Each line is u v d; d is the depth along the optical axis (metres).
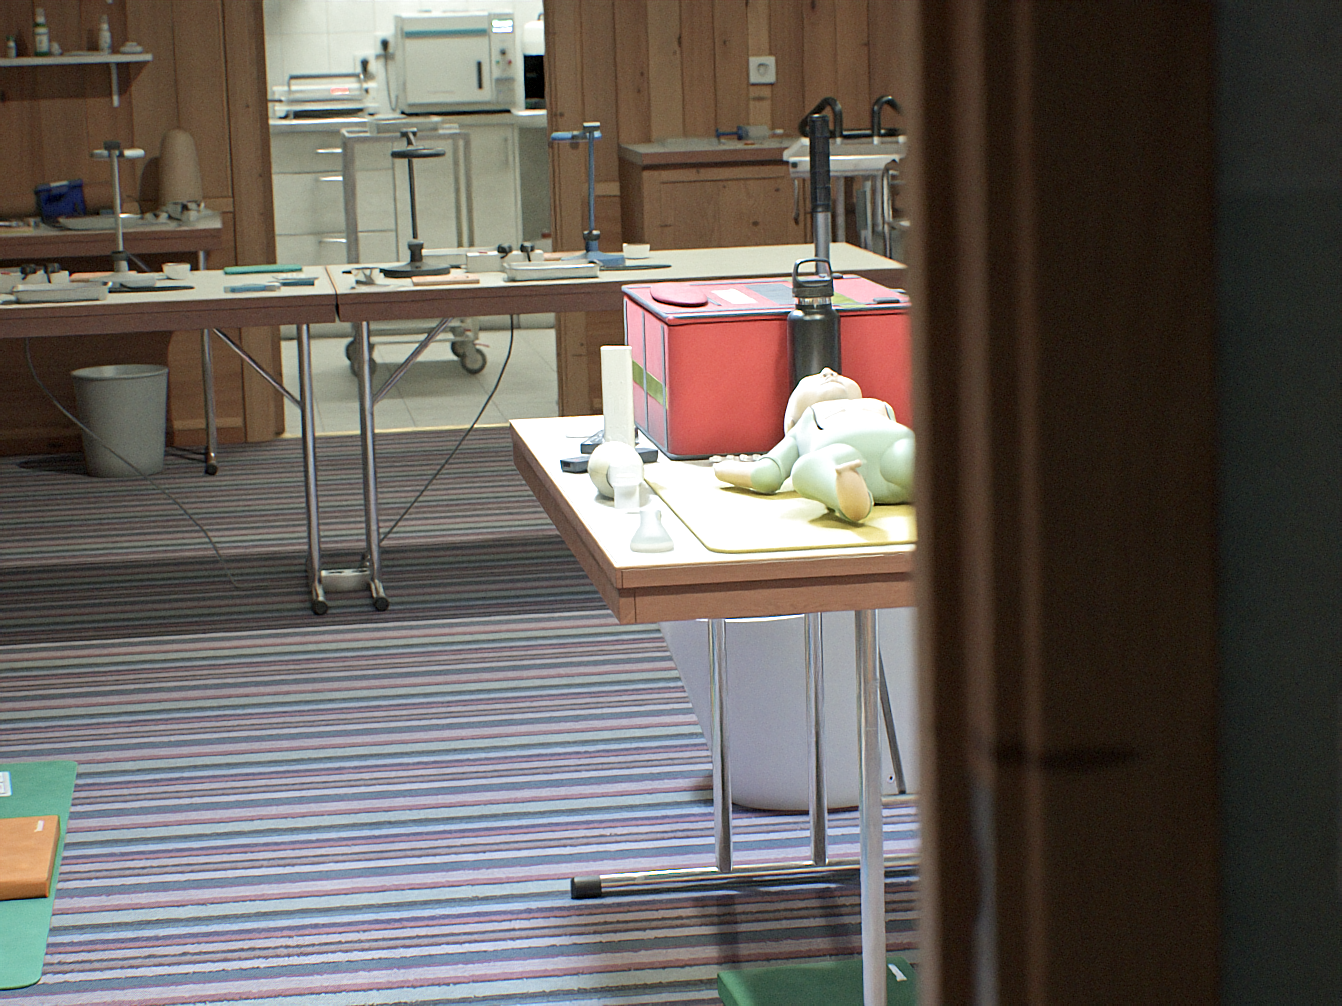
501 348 12.655
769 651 5.277
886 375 4.389
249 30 9.988
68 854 5.273
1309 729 1.159
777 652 5.279
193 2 9.949
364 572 7.551
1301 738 1.159
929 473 1.169
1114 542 1.121
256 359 10.134
